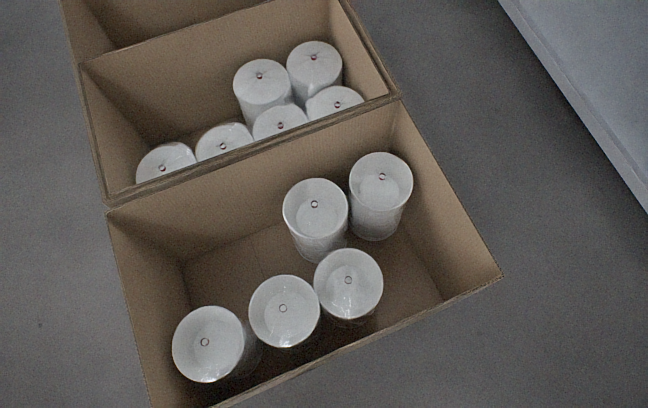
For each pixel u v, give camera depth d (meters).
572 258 1.038
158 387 0.658
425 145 0.763
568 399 0.926
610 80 1.002
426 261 1.011
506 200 1.098
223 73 1.031
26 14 1.379
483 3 1.342
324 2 0.960
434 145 1.163
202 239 0.986
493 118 1.189
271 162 0.806
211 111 1.136
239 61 1.017
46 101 1.252
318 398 0.940
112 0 1.108
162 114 1.074
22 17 1.375
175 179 0.752
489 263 0.699
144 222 0.811
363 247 1.055
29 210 1.126
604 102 0.980
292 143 0.777
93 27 1.087
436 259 0.939
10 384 0.969
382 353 0.971
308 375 0.958
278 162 0.817
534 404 0.924
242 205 0.916
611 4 1.085
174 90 1.018
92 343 0.997
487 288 1.018
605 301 0.999
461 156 1.148
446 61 1.264
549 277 1.023
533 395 0.930
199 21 1.265
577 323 0.983
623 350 0.959
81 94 0.821
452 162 1.142
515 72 1.243
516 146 1.155
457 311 1.000
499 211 1.088
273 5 0.914
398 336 0.983
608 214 1.077
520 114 1.191
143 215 0.787
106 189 0.752
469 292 0.663
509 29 1.301
